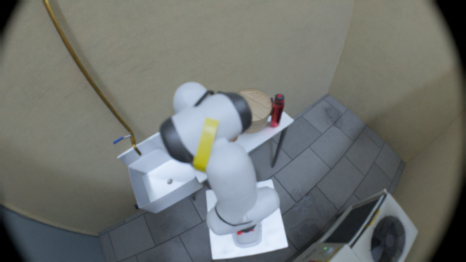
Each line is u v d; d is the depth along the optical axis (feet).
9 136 1.098
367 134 5.817
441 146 2.240
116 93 2.213
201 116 1.023
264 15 2.712
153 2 1.649
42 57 1.107
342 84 6.531
